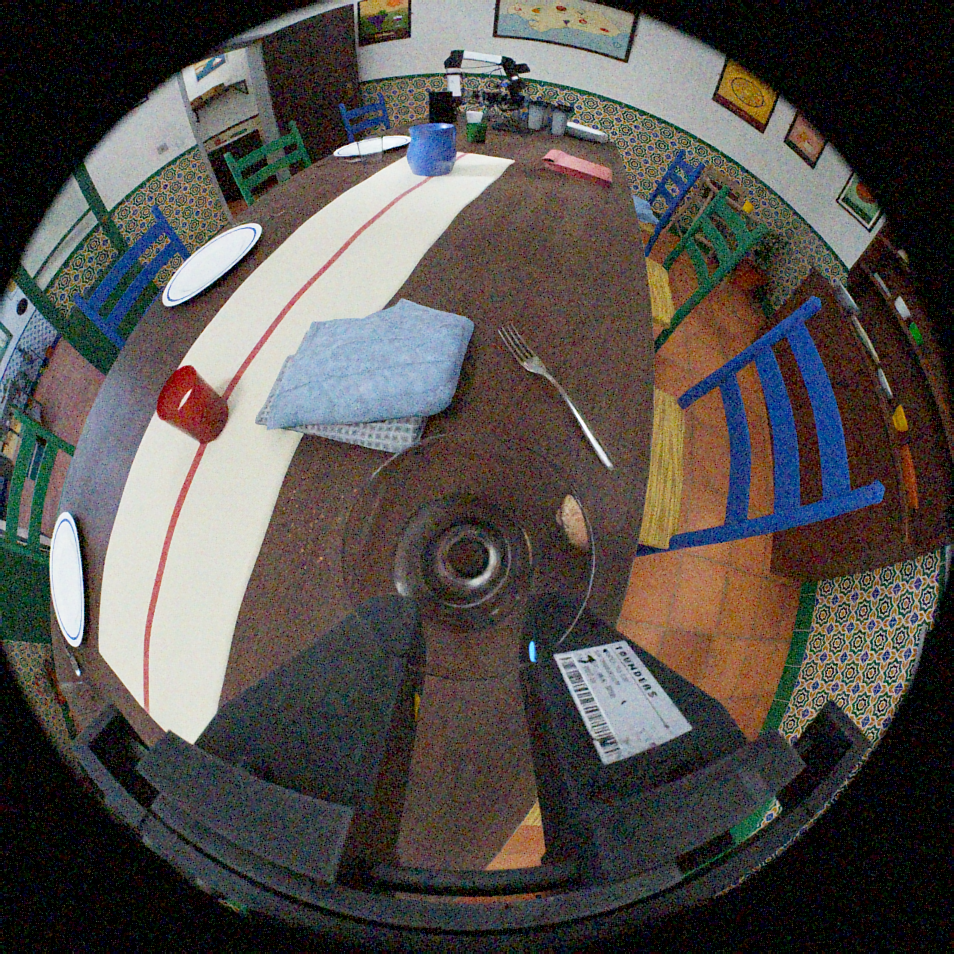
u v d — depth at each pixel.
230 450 0.299
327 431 0.293
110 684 0.173
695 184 1.222
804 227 0.753
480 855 0.165
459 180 0.502
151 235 0.391
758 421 1.239
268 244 0.424
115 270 0.334
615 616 0.265
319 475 0.296
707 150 0.849
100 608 0.213
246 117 0.984
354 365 0.274
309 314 0.358
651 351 0.361
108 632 0.205
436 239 0.412
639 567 1.008
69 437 1.059
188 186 0.905
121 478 0.280
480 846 0.172
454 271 0.386
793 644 0.838
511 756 0.220
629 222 0.487
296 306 0.363
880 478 0.374
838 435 0.219
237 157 1.333
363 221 0.434
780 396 0.364
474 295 0.372
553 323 0.363
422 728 0.229
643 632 0.937
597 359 0.349
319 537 0.278
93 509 0.259
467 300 0.368
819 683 0.508
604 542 0.286
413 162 0.465
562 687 0.051
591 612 0.077
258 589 0.259
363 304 0.362
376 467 0.300
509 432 0.315
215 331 0.354
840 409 0.639
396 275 0.381
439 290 0.373
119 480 0.279
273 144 0.567
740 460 0.460
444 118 0.706
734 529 0.408
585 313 0.372
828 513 0.216
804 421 0.912
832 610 0.650
